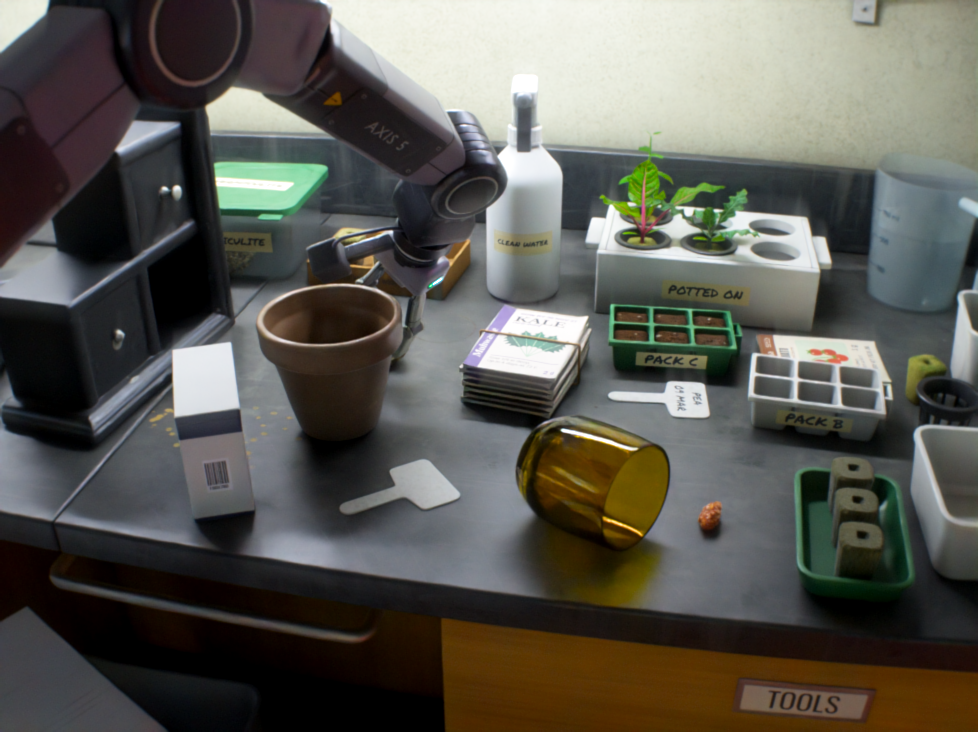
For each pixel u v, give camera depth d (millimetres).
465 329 973
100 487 745
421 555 680
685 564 668
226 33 467
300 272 1096
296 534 699
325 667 1600
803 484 725
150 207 854
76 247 855
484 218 1215
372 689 1597
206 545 687
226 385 700
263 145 1228
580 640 702
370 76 573
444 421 829
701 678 697
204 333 937
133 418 833
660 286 975
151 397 863
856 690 674
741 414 834
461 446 797
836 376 826
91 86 427
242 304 1027
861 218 1117
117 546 700
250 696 1270
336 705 1619
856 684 673
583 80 1133
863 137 1094
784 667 678
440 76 1165
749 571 659
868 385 840
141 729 709
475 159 683
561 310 1009
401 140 628
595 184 1166
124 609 1637
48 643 784
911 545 676
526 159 963
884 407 780
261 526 707
